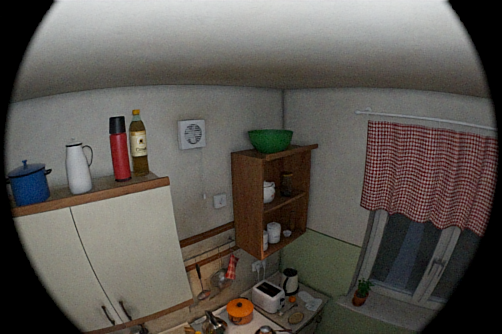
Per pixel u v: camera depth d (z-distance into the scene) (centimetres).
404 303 110.1
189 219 121.4
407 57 38.4
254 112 144.4
